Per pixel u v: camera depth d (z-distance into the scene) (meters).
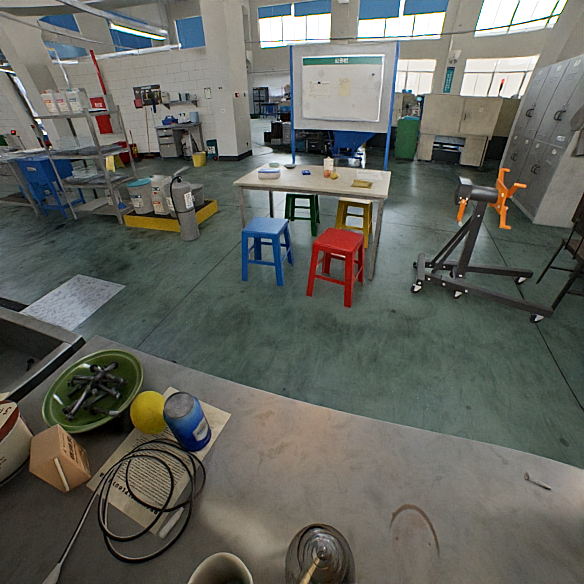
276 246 2.246
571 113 2.941
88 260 2.857
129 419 0.565
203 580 0.307
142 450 0.504
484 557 0.379
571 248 1.963
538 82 3.747
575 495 0.437
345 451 0.515
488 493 0.440
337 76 3.375
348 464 0.494
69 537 0.404
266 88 17.318
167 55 5.958
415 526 0.408
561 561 0.380
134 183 3.386
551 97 3.371
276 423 0.567
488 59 13.489
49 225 3.752
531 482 0.450
